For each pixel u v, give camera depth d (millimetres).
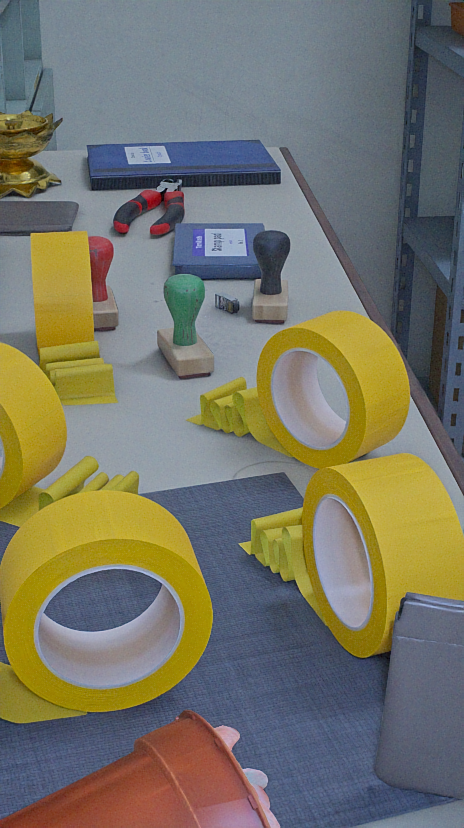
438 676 445
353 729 512
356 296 999
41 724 513
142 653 529
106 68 2251
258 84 2292
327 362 691
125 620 582
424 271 2494
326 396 821
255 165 1328
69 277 827
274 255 932
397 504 519
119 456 740
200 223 1131
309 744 503
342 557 582
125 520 498
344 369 683
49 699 511
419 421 787
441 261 2167
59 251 834
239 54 2263
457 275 2009
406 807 470
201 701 528
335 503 567
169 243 1125
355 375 678
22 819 373
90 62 2244
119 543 485
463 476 720
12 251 1102
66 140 2304
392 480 529
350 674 545
